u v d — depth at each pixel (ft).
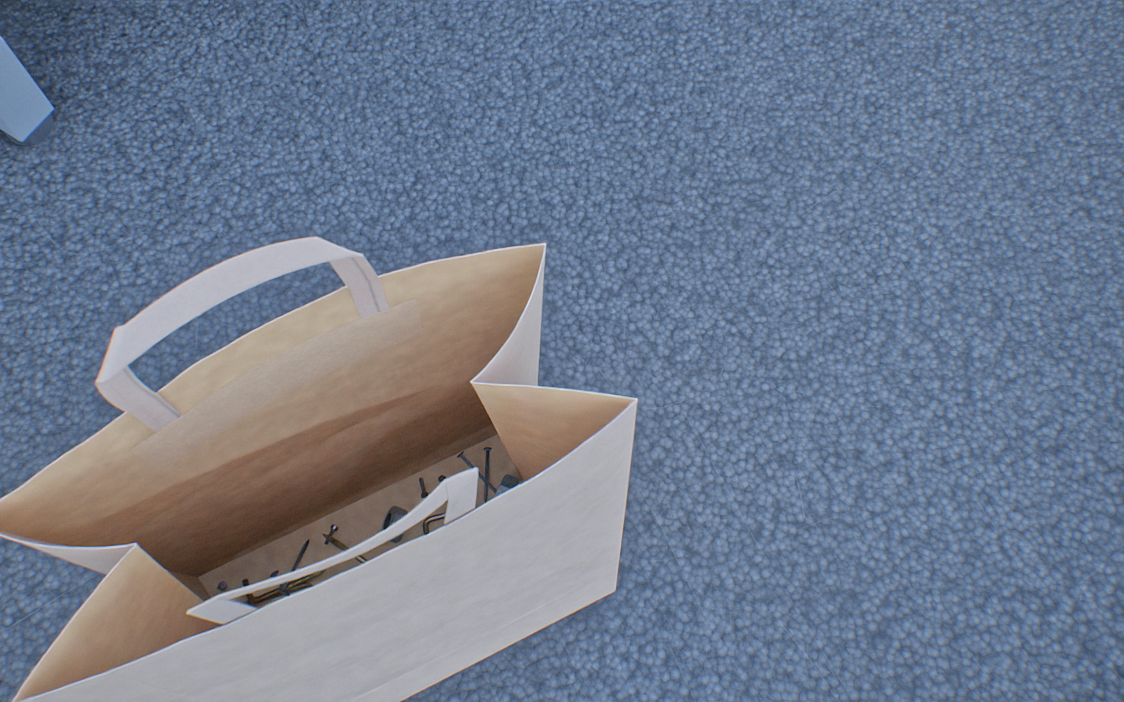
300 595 1.591
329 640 1.937
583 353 3.224
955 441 3.096
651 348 3.227
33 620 2.931
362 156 3.517
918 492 3.038
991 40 3.666
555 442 1.972
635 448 3.102
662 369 3.200
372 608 1.872
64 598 2.954
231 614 1.535
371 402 2.262
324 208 3.440
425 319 2.010
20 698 1.539
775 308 3.274
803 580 2.944
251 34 3.724
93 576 2.977
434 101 3.600
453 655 2.661
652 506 3.033
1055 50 3.646
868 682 2.834
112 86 3.644
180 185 3.482
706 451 3.095
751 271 3.326
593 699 2.827
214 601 1.407
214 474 2.144
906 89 3.591
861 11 3.725
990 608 2.906
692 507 3.030
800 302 3.281
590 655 2.872
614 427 1.712
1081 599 2.912
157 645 1.948
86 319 3.294
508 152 3.514
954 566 2.953
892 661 2.854
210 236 3.405
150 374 3.218
